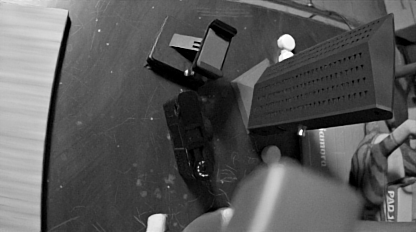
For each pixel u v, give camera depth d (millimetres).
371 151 394
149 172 389
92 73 375
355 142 518
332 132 496
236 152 439
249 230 51
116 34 393
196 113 353
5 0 335
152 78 405
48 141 344
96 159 365
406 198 420
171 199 395
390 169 433
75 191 350
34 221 310
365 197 381
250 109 426
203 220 378
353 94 251
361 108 239
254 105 418
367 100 233
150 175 389
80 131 362
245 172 441
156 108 403
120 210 368
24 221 305
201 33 416
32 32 334
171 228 390
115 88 385
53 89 354
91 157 363
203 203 411
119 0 399
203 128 354
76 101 364
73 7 373
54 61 343
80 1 378
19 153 314
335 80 277
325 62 294
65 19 352
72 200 347
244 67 461
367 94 234
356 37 270
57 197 340
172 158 403
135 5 407
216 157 426
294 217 51
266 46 482
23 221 304
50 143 345
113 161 373
